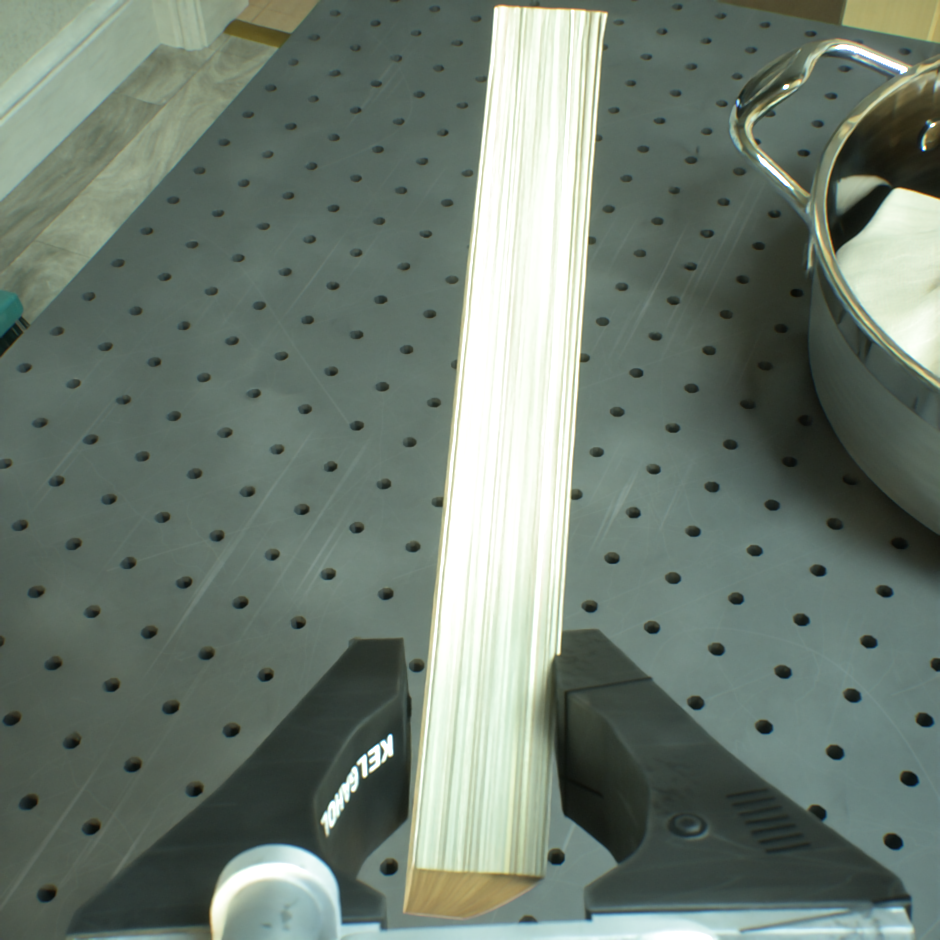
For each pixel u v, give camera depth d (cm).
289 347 67.9
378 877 50.7
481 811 25.3
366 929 19.9
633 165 76.2
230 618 57.9
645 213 73.7
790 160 76.1
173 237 73.1
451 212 74.0
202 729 54.7
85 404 65.7
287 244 72.6
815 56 65.8
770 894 20.1
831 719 54.5
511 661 26.3
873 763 53.3
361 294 70.2
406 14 85.6
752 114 63.2
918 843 51.3
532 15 31.1
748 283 70.1
